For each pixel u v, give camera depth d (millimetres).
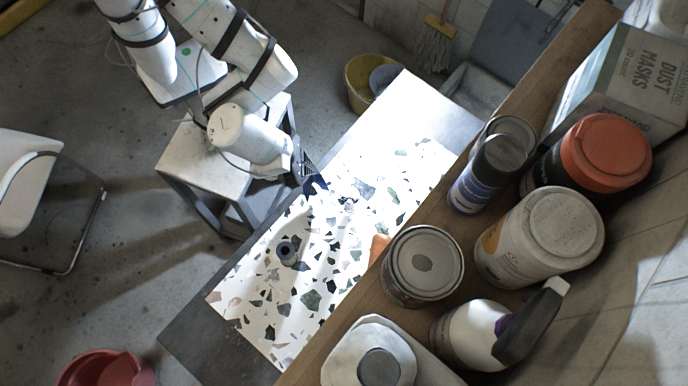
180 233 2344
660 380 336
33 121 2574
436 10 2320
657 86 650
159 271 2276
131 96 2630
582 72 760
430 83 2657
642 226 561
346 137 1534
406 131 1539
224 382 1269
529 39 2059
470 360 559
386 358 450
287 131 1787
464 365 595
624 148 602
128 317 2198
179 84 1138
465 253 769
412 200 1453
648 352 372
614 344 427
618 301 480
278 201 2238
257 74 954
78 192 2424
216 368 1282
